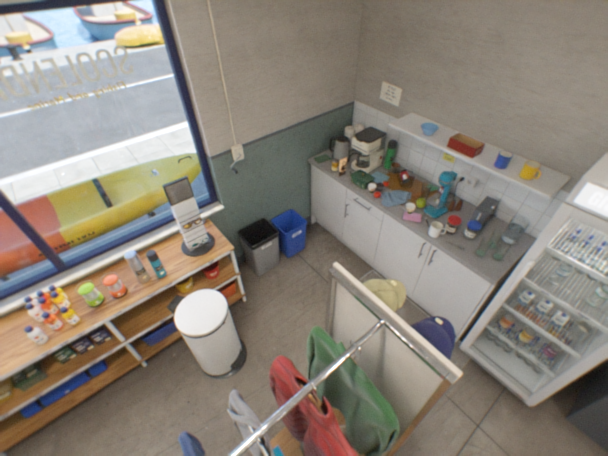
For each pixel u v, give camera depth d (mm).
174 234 2584
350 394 1418
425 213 2518
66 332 1980
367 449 1374
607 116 1731
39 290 2132
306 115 2817
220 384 2463
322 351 1327
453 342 1259
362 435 1327
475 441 2187
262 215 3152
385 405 1084
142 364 2531
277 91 2487
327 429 1006
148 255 2113
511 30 1888
